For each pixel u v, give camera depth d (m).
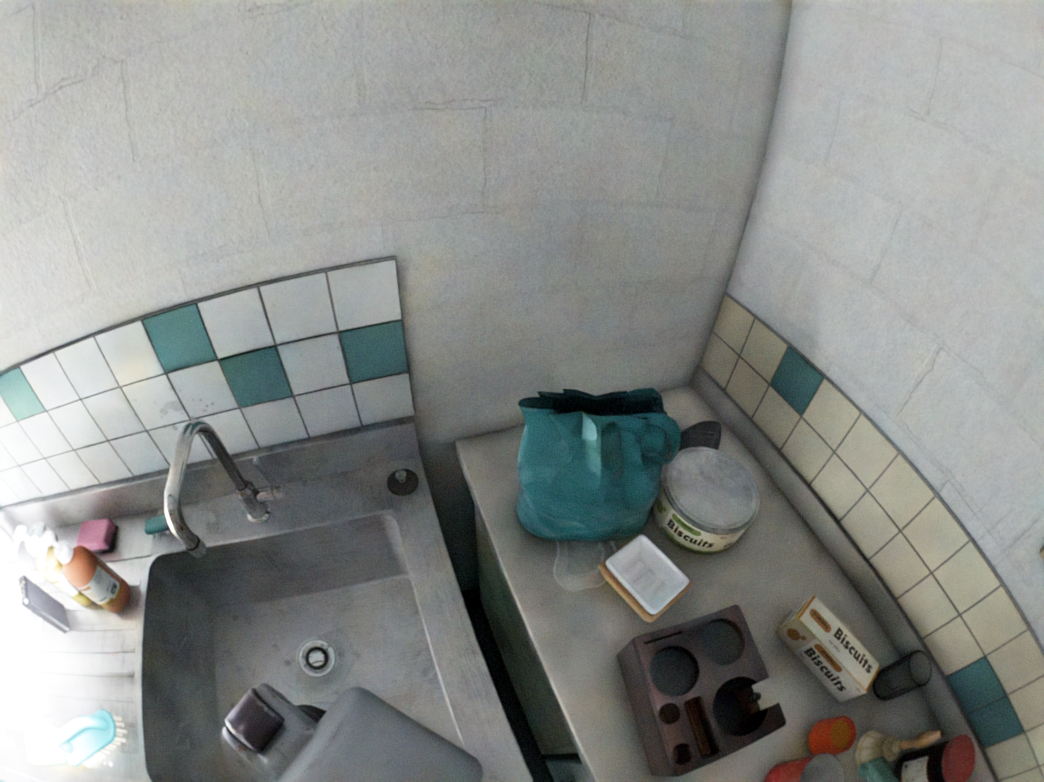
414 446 0.774
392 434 0.734
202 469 0.611
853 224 0.505
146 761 0.287
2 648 0.270
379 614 0.789
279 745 0.111
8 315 0.290
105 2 0.148
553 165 0.538
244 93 0.325
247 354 0.538
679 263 0.742
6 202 0.210
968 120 0.248
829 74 0.427
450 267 0.592
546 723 0.803
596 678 0.505
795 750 0.387
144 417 0.512
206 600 0.682
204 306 0.463
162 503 0.615
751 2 0.406
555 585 0.616
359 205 0.481
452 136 0.464
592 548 0.669
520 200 0.559
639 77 0.476
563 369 0.817
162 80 0.261
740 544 0.674
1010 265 0.266
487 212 0.555
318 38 0.318
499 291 0.650
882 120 0.381
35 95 0.161
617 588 0.588
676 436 0.564
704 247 0.736
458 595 0.594
